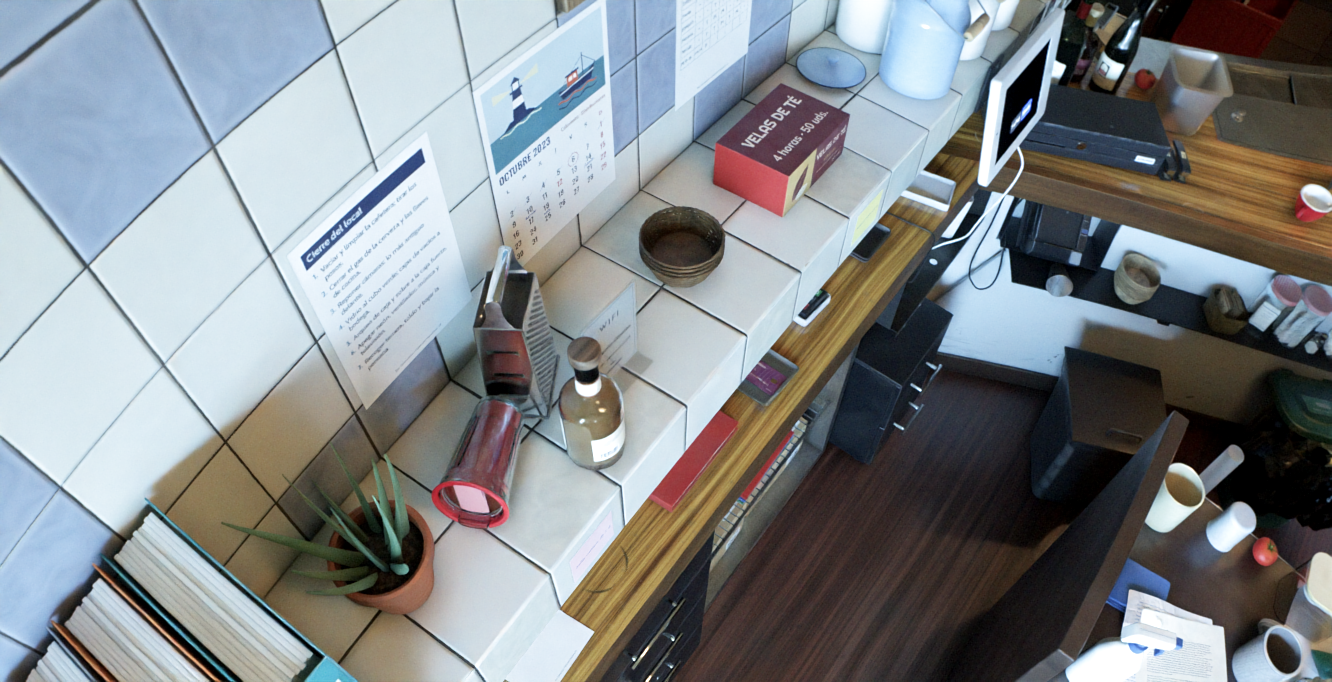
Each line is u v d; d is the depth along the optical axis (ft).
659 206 4.213
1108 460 7.661
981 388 9.117
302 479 3.426
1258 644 4.676
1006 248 7.137
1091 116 5.728
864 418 8.096
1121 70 5.933
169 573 2.614
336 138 2.413
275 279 2.609
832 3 4.510
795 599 8.469
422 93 2.581
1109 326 7.903
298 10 1.960
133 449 2.505
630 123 3.756
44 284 1.855
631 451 3.822
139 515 2.702
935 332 7.510
